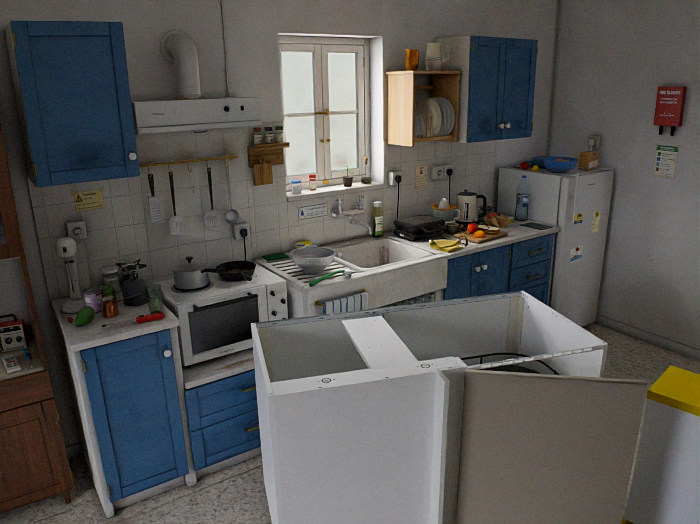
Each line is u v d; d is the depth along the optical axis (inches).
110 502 95.04
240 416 105.83
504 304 102.81
